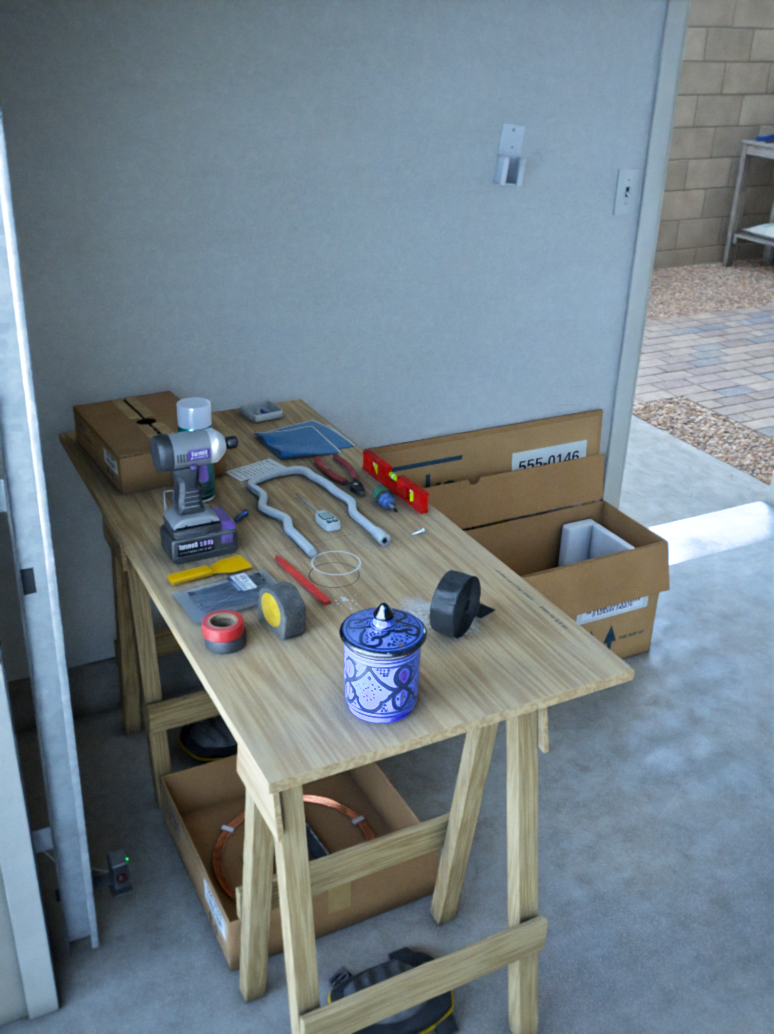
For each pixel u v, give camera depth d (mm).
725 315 6217
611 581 2695
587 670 1470
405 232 2452
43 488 1519
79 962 1926
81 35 1963
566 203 2630
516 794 1649
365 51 2229
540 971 1940
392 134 2336
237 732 1323
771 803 2373
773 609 3150
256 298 2345
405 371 2612
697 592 3228
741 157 7085
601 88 2540
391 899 2046
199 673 1449
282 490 1979
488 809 2327
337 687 1416
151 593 1642
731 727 2622
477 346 2684
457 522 2767
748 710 2688
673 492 3896
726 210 7366
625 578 2715
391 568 1719
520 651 1508
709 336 5800
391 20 2228
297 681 1425
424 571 1713
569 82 2491
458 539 1819
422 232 2473
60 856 1851
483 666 1471
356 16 2189
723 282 6975
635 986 1916
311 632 1537
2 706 1535
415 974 1611
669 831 2282
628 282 2831
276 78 2165
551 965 1952
